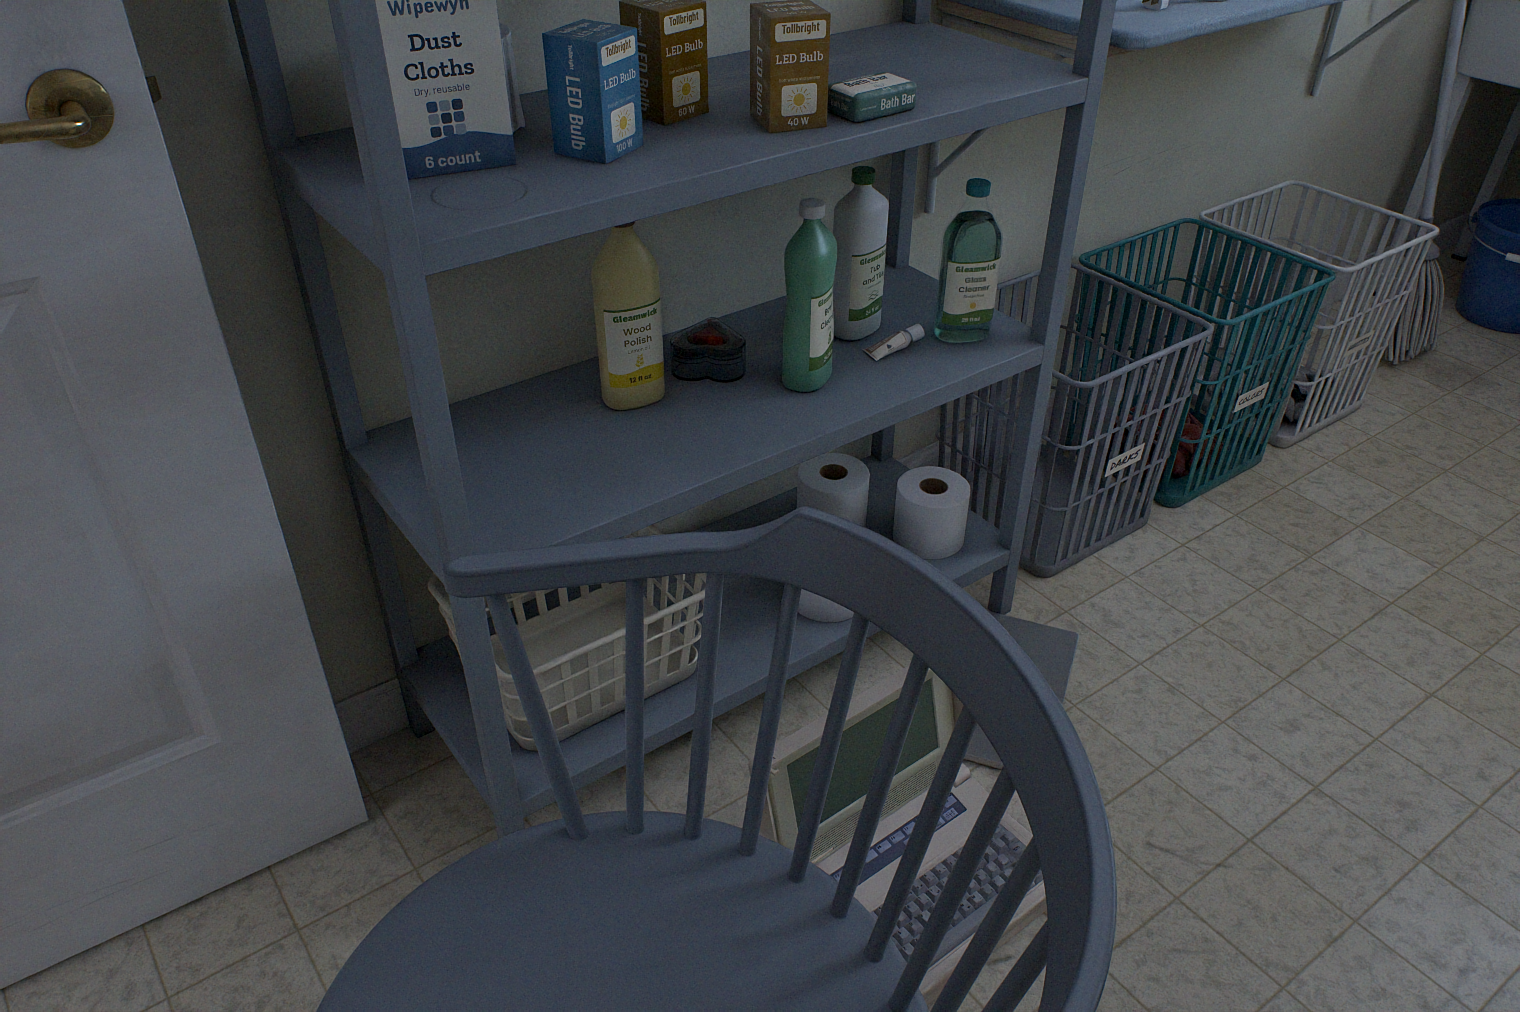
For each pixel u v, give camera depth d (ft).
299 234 4.024
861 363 5.109
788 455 4.575
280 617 4.304
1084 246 7.015
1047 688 2.353
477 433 4.633
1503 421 7.858
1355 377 8.333
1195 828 5.103
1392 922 4.727
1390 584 6.462
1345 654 6.004
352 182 3.607
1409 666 5.934
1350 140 8.301
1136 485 6.521
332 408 4.470
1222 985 4.498
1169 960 4.584
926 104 4.268
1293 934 4.680
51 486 3.605
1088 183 6.743
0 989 4.461
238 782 4.568
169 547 3.921
